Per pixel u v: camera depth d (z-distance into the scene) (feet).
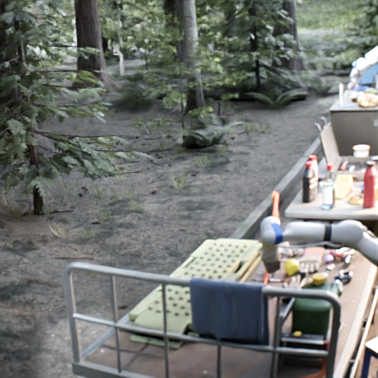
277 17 36.253
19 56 17.715
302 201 10.181
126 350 6.577
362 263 8.039
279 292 4.977
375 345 6.469
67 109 19.364
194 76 31.668
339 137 15.585
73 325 6.308
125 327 5.936
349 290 7.257
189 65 31.752
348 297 7.059
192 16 31.602
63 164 17.163
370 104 15.260
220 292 5.281
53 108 19.004
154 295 7.540
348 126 15.422
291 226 6.428
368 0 36.628
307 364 5.610
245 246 8.850
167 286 8.360
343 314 6.625
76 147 18.027
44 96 16.701
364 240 6.444
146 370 6.063
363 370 6.553
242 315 5.159
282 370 5.635
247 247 8.850
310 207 9.870
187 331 6.718
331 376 4.721
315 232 6.350
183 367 6.040
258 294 5.071
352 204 9.643
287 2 39.875
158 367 6.104
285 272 8.266
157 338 6.706
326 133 11.849
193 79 31.686
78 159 17.618
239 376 5.674
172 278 5.587
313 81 39.673
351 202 9.678
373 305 6.827
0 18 15.723
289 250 6.744
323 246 13.562
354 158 12.022
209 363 6.052
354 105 15.828
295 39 40.065
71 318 6.301
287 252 6.733
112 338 6.916
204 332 5.434
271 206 16.562
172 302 7.267
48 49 17.115
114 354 6.502
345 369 5.454
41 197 17.974
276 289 5.012
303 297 4.848
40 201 17.941
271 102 32.851
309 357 5.636
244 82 34.527
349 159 12.083
